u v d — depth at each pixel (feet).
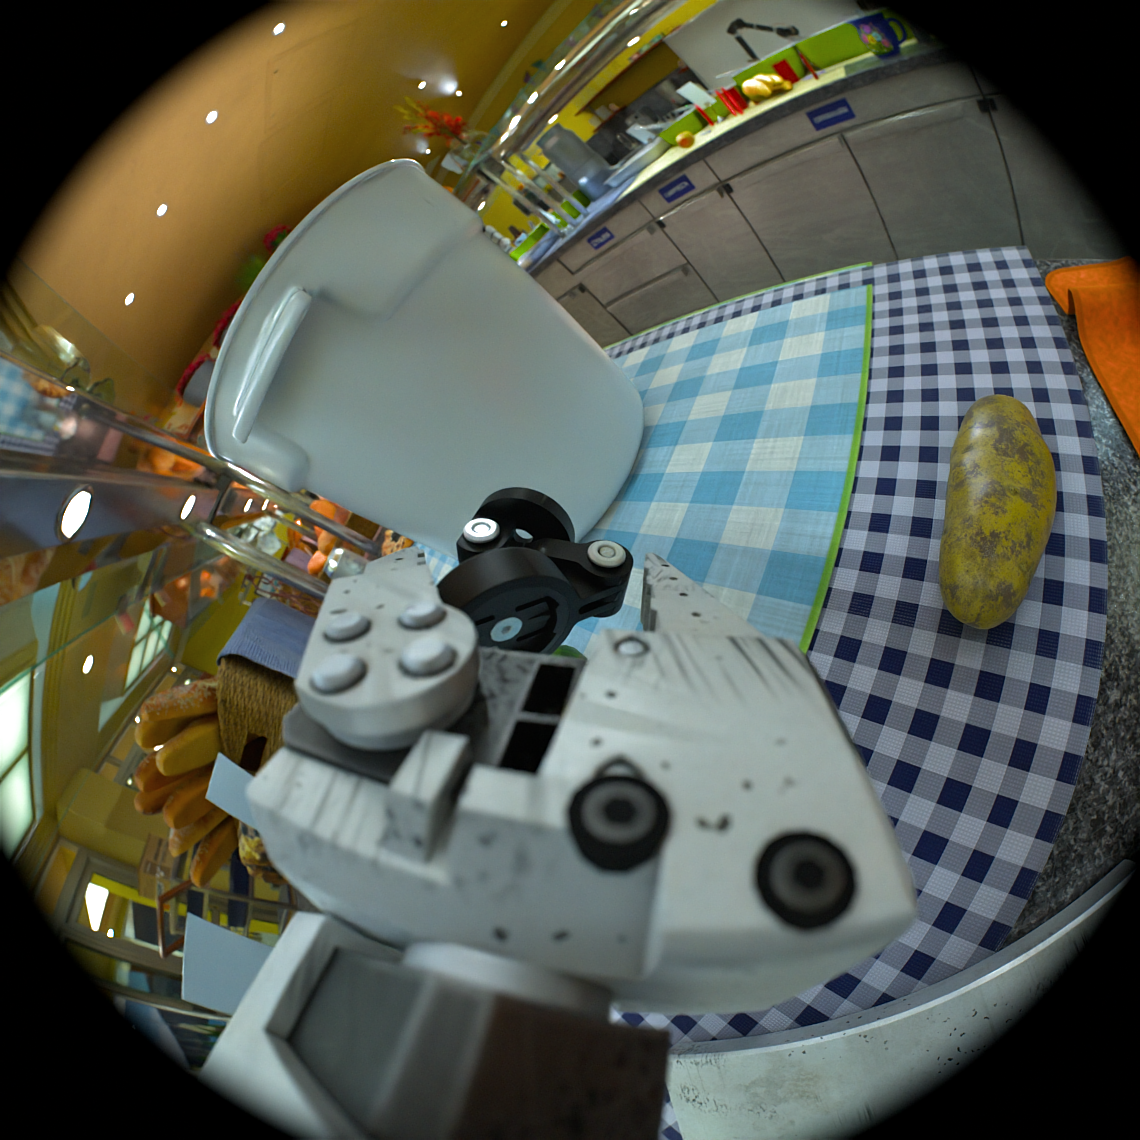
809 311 0.737
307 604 4.660
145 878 2.491
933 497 0.420
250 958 0.439
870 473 0.513
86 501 0.619
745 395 0.790
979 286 0.402
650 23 1.386
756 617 0.568
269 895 8.642
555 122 10.104
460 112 9.205
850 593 0.474
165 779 1.094
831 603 0.490
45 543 0.463
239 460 0.645
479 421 0.698
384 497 0.765
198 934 0.379
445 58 5.080
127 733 10.812
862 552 0.482
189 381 5.888
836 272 0.711
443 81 6.246
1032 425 0.261
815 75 1.376
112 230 1.942
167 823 0.950
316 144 4.927
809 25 2.695
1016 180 0.897
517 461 0.771
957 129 0.917
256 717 1.537
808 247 2.936
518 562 0.277
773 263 3.368
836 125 1.582
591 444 0.837
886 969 0.205
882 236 2.318
